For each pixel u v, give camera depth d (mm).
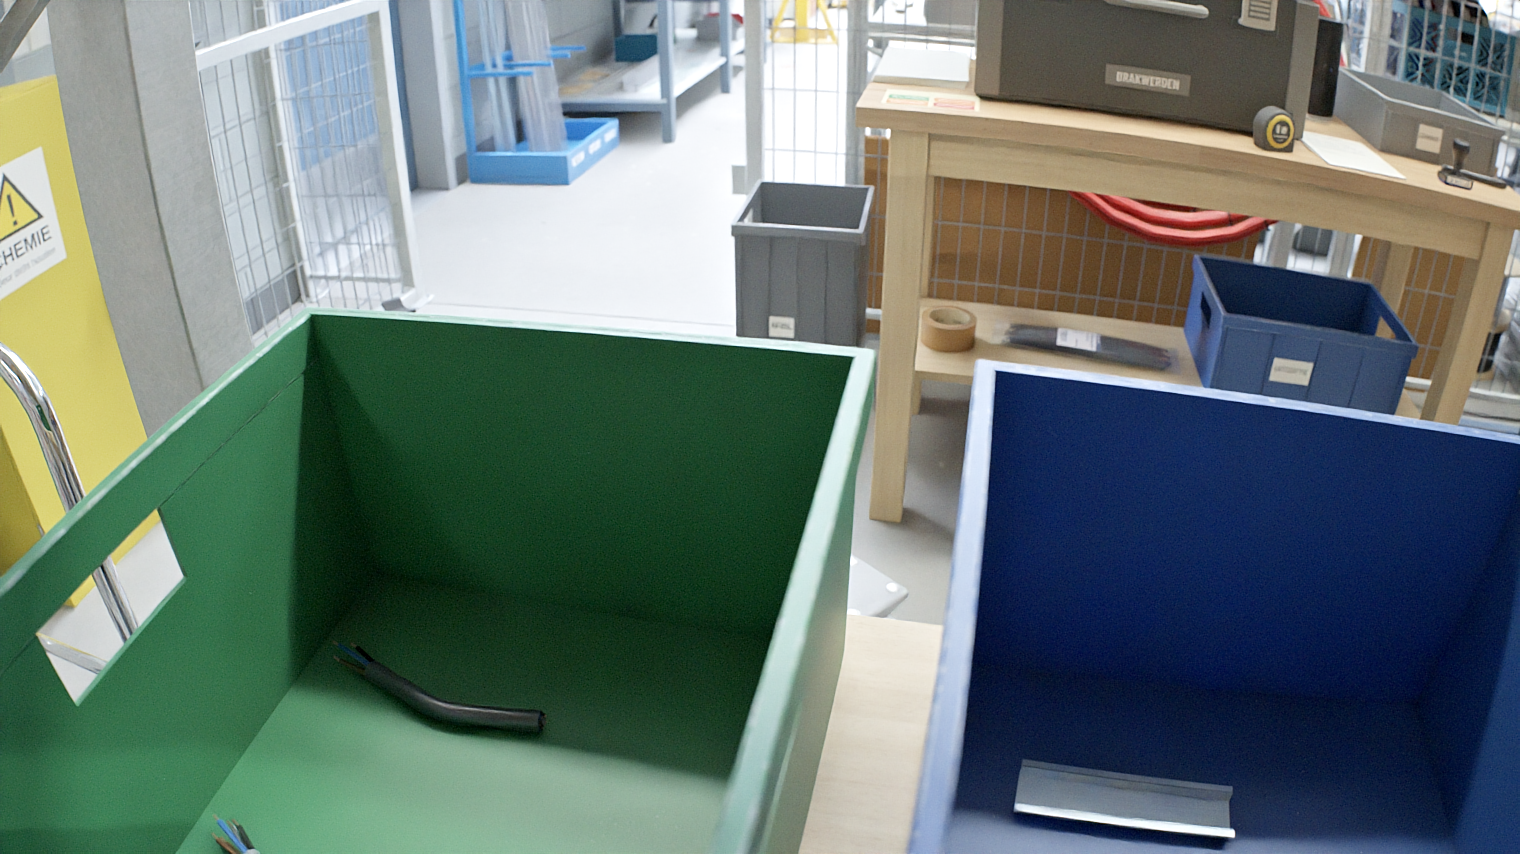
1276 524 466
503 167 3651
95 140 490
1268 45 1307
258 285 2596
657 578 582
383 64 2285
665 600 590
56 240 1449
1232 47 1327
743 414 508
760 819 262
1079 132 1363
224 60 1735
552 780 495
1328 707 509
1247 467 454
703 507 546
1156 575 501
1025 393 467
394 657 571
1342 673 503
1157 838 446
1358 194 1318
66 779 354
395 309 1869
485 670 564
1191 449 458
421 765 499
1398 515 443
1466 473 419
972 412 431
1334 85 1538
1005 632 547
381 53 2269
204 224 551
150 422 603
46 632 1532
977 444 409
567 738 520
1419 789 444
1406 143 1383
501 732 523
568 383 522
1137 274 2246
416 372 541
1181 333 1879
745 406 505
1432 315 2107
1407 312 2126
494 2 3686
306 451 548
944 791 259
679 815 476
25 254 1378
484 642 584
